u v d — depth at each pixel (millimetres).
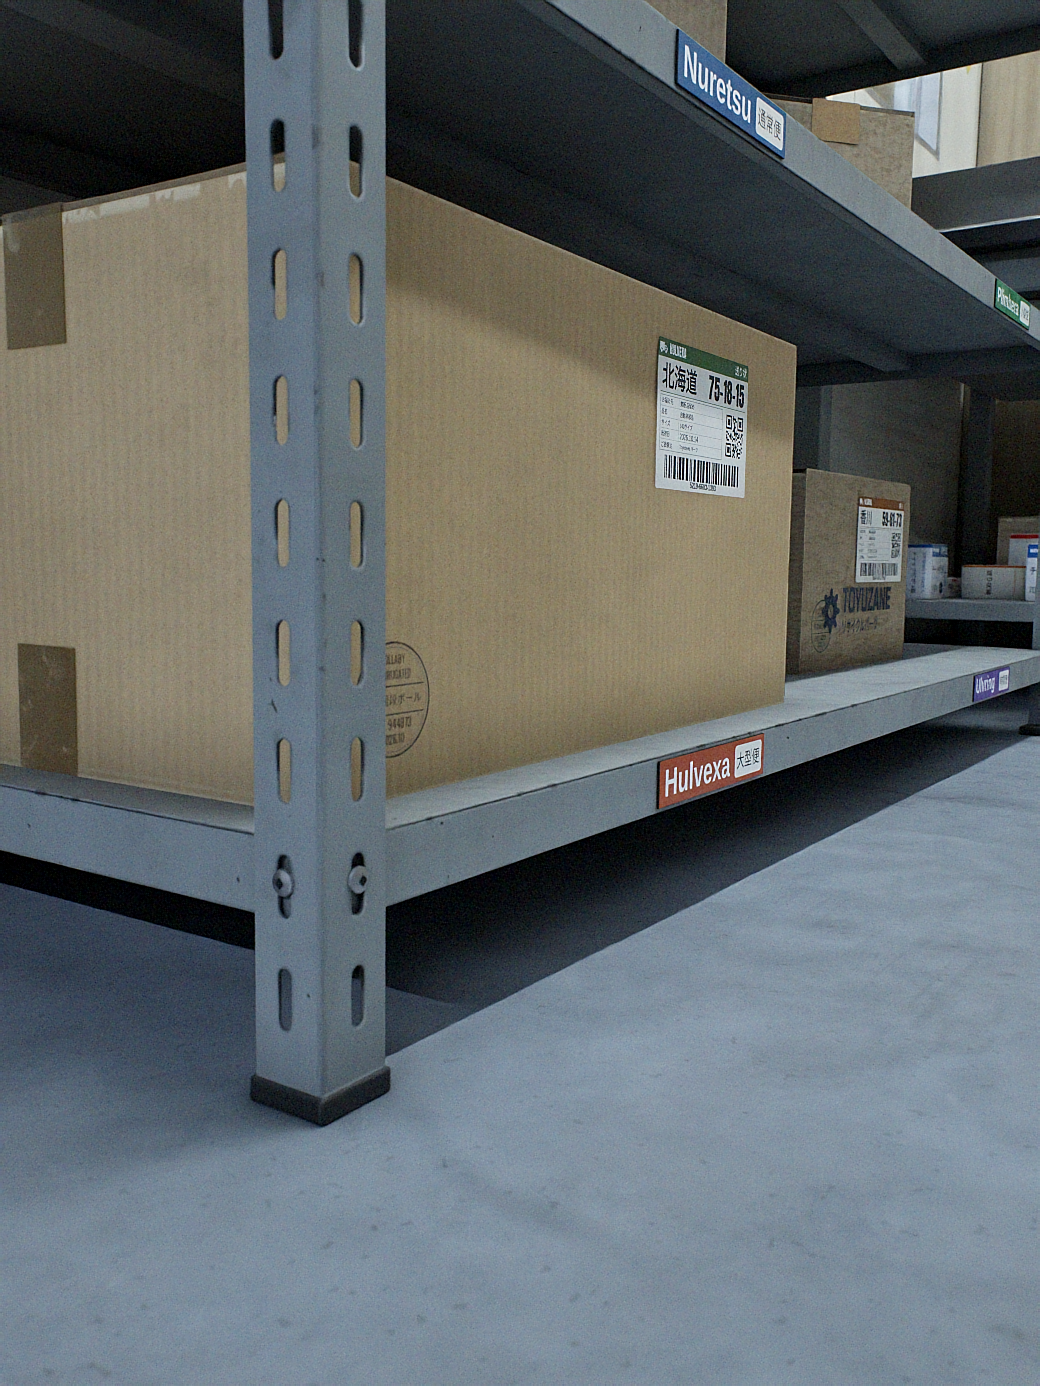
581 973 712
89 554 644
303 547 499
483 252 646
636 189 1020
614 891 889
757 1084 565
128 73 792
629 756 753
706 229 1140
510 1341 379
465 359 640
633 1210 455
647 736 839
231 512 583
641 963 731
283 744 576
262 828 526
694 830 1093
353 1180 474
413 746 624
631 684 817
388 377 590
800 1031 629
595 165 960
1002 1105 548
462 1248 428
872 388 2530
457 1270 415
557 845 665
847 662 1423
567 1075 572
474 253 640
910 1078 574
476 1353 373
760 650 1000
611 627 789
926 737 1697
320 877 508
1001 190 1864
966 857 1007
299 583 502
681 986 693
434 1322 387
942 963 740
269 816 523
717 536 918
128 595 629
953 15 1665
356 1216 448
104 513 634
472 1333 382
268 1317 389
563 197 1029
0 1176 475
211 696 601
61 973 703
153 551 616
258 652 519
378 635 526
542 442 707
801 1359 372
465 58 759
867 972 721
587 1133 515
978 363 1767
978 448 2947
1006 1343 382
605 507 773
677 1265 420
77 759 662
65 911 824
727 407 912
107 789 627
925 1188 474
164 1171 479
